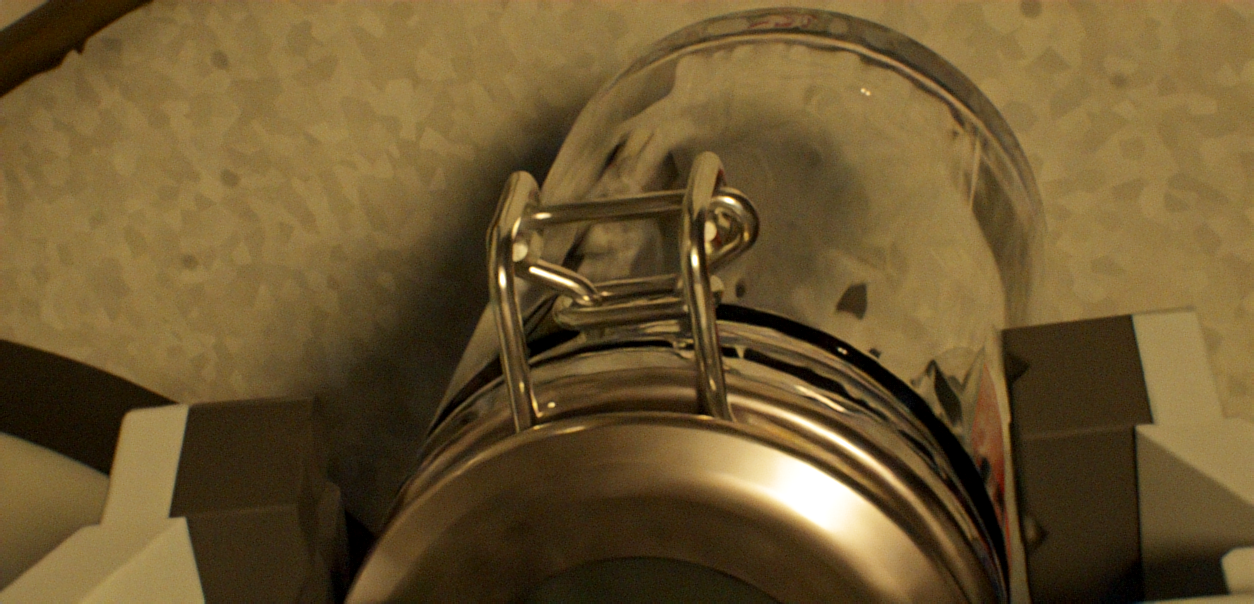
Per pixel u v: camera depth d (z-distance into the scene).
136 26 0.409
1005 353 0.261
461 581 0.248
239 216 0.414
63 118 0.418
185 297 0.422
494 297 0.248
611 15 0.384
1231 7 0.356
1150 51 0.361
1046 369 0.256
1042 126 0.369
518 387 0.249
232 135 0.410
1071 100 0.367
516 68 0.391
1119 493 0.252
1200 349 0.256
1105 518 0.253
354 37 0.398
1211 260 0.368
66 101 0.417
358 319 0.413
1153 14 0.360
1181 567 0.250
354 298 0.412
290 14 0.400
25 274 0.430
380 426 0.418
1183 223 0.367
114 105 0.414
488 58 0.392
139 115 0.414
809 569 0.244
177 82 0.410
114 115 0.415
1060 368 0.256
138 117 0.414
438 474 0.255
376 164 0.403
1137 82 0.363
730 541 0.244
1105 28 0.362
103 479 0.422
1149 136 0.365
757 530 0.243
